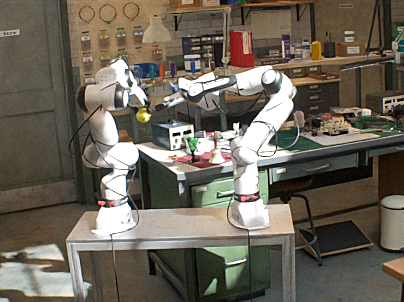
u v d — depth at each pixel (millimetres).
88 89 2739
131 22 5489
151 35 3689
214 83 3060
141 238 2872
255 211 2907
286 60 4088
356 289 3755
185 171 3347
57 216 5388
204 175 3374
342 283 3850
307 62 4092
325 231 4424
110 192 2976
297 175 3637
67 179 5664
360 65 3921
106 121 2739
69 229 5066
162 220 3082
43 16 5309
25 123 5433
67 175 5657
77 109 5490
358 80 4565
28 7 5243
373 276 3904
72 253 2918
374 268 4015
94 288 3333
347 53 4284
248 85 3025
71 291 3968
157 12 5560
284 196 3987
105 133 2771
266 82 2887
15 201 5517
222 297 3622
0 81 5278
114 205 2977
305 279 3948
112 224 2935
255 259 3632
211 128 6010
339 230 4437
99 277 3321
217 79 3060
